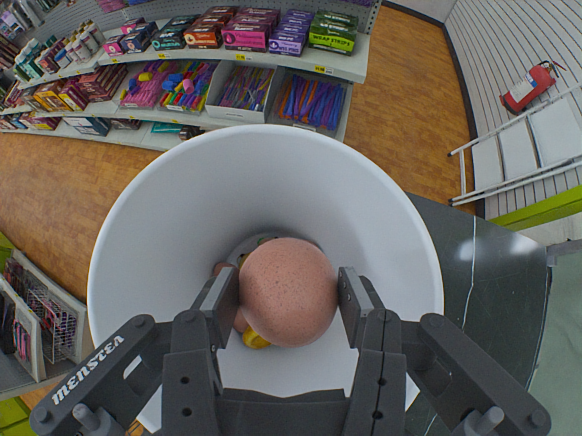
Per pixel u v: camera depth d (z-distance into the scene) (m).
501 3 0.809
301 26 0.599
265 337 0.097
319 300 0.095
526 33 0.679
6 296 0.554
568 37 0.349
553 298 0.481
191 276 0.348
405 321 0.074
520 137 0.820
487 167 1.056
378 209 0.205
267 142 0.194
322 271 0.108
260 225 0.466
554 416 0.239
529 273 0.525
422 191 1.361
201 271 0.387
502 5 0.808
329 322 0.099
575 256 0.418
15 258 0.972
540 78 0.605
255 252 0.123
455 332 0.058
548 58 0.567
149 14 0.675
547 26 0.470
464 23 1.438
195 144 0.176
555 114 0.575
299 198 0.310
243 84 0.902
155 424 0.122
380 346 0.058
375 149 1.417
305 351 0.375
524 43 0.732
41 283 0.942
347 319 0.092
